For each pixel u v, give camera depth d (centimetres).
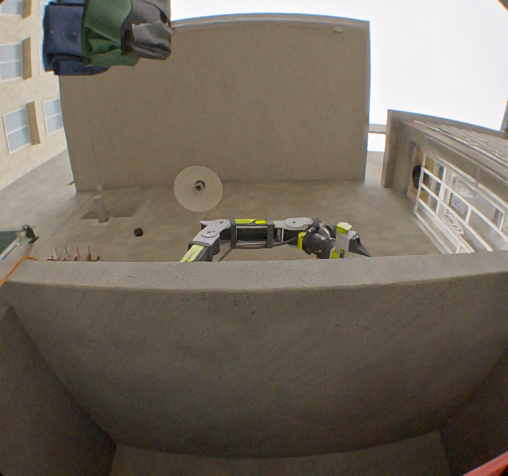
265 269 36.9
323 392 45.0
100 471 51.7
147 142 221.3
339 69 190.7
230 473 60.3
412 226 167.7
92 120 209.9
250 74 195.5
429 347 39.9
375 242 153.9
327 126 213.7
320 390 44.6
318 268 36.6
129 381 44.9
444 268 34.8
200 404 47.5
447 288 33.7
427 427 59.5
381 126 483.9
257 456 62.6
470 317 36.9
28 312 37.9
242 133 218.4
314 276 35.3
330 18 170.2
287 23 174.4
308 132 216.7
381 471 55.9
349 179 234.6
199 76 196.1
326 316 35.7
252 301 34.5
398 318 36.2
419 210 179.9
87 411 54.6
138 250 154.9
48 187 267.0
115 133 216.6
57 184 271.7
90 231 176.0
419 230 163.3
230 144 222.8
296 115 210.5
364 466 58.4
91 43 94.7
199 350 39.3
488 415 42.5
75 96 198.2
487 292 34.4
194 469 61.0
